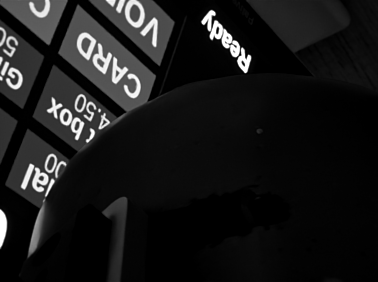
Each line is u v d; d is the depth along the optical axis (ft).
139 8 1.460
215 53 1.608
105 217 0.525
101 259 0.489
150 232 0.523
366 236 0.528
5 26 1.253
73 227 0.493
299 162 0.561
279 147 0.571
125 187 0.587
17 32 1.274
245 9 1.684
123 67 1.423
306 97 0.612
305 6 1.939
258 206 0.539
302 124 0.587
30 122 1.281
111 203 0.585
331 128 0.587
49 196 0.669
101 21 1.400
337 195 0.545
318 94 0.617
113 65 1.406
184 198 0.556
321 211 0.536
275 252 0.516
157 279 0.527
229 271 0.513
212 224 0.537
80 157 0.653
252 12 1.701
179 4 1.541
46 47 1.313
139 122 0.628
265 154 0.567
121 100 1.414
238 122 0.590
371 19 2.053
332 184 0.551
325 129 0.585
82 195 0.615
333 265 0.510
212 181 0.558
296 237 0.522
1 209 1.231
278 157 0.565
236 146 0.574
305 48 2.124
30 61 1.282
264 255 0.516
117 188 0.591
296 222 0.530
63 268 0.462
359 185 0.555
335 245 0.520
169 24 1.512
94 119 1.368
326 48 2.124
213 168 0.565
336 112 0.603
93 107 1.368
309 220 0.531
